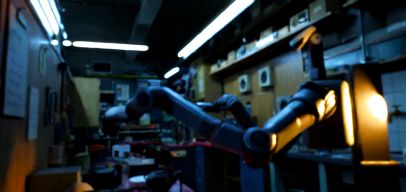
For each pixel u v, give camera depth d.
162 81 7.571
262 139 0.771
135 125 6.890
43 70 1.224
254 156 0.759
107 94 3.144
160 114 6.987
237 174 3.733
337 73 2.501
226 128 0.805
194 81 5.668
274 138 0.785
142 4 4.089
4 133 0.751
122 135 7.193
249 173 3.036
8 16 0.751
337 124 0.988
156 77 7.387
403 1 2.131
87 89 2.486
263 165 0.790
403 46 2.129
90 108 2.473
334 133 0.988
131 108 0.884
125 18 5.115
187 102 0.882
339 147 0.990
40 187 0.978
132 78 7.413
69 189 0.905
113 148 2.528
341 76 2.655
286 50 3.466
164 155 1.344
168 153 1.340
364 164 0.981
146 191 1.158
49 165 1.182
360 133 1.011
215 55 5.006
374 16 2.358
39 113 1.172
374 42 2.342
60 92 1.666
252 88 4.208
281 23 3.516
